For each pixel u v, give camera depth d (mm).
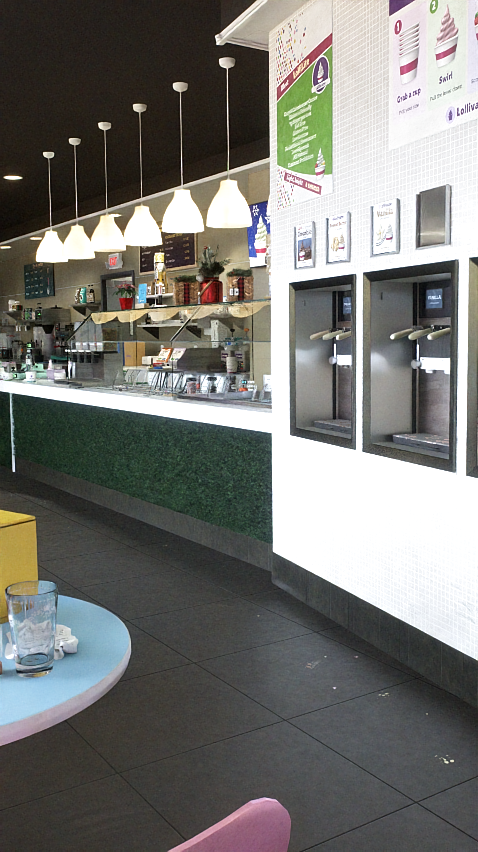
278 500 4248
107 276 12089
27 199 10154
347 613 3643
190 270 10140
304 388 4033
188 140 7197
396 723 2761
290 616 3825
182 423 5276
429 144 2970
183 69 5285
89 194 9849
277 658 3329
